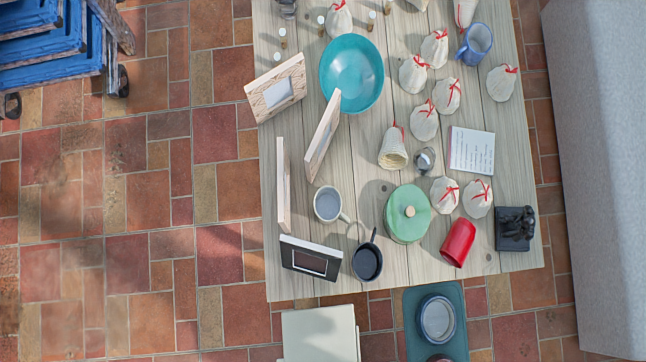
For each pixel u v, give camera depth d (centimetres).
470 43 147.3
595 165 184.0
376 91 142.2
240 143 222.9
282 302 213.2
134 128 224.6
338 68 146.1
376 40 148.4
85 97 227.0
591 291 190.8
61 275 215.9
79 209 219.8
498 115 144.8
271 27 149.4
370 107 145.6
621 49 175.9
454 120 144.8
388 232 137.5
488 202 133.2
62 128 225.2
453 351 209.1
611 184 174.4
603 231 180.6
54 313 213.6
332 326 161.1
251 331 211.7
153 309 213.4
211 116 224.8
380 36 148.6
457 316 211.2
